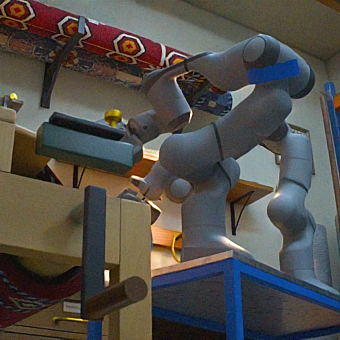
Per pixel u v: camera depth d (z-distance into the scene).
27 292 0.846
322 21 3.693
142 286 0.626
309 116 3.722
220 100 3.091
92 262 0.722
